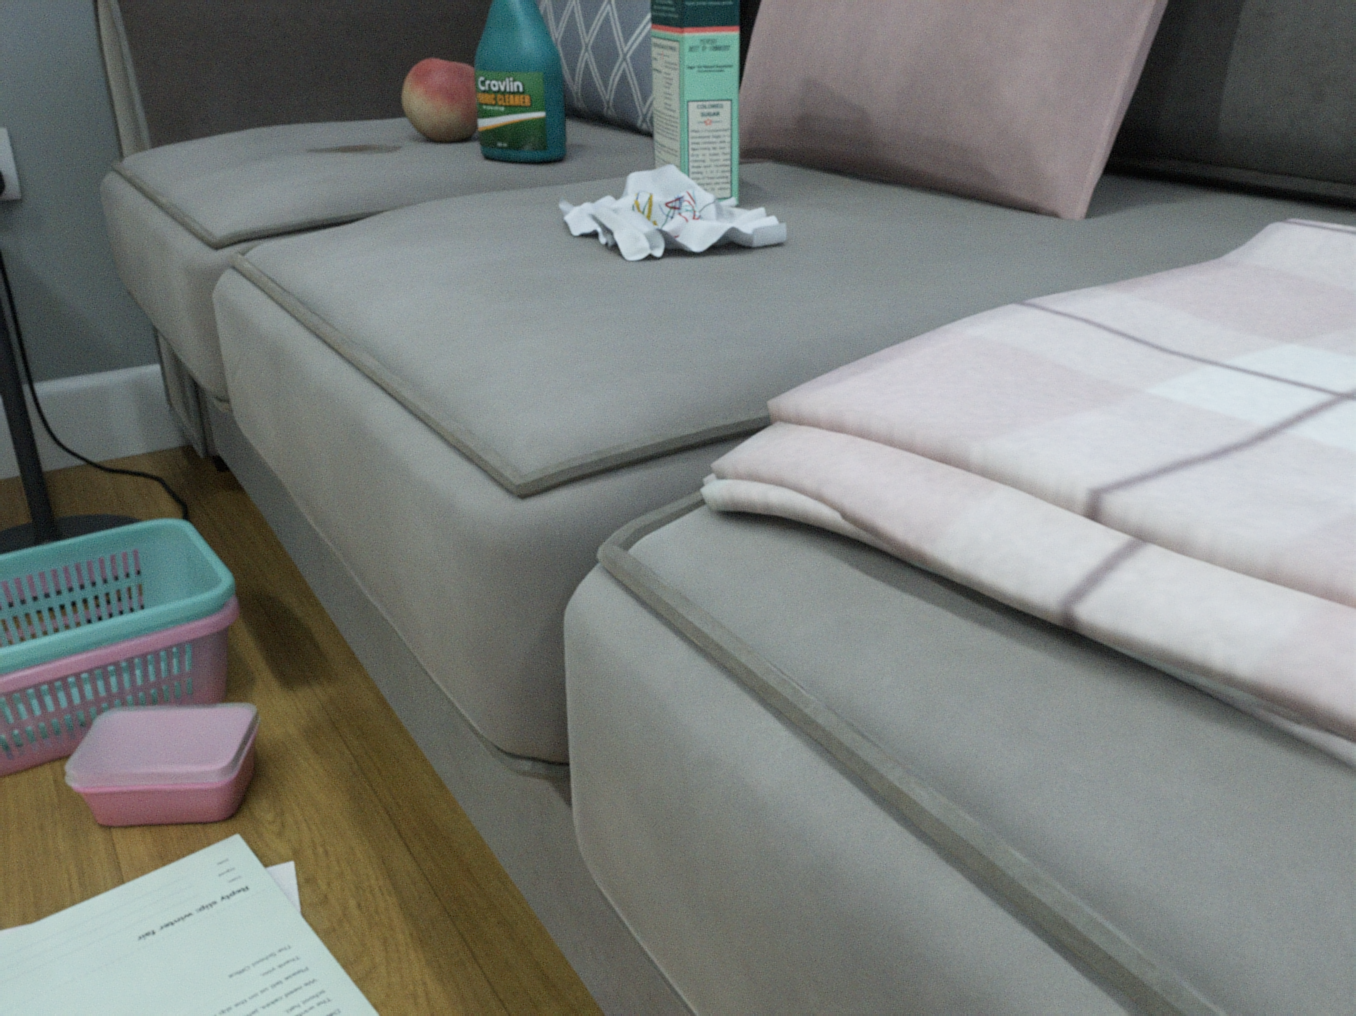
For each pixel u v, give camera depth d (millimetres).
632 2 1179
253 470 1269
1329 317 473
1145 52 776
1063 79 760
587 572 469
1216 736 267
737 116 801
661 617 375
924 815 272
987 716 286
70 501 1549
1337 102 752
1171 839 246
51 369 1618
